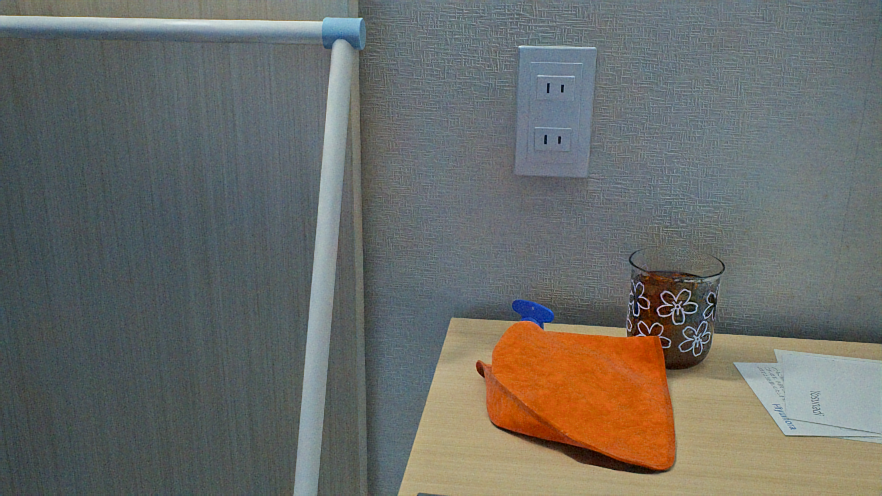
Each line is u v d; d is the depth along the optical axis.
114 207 0.811
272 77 0.751
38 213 0.824
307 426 0.662
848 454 0.599
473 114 0.786
